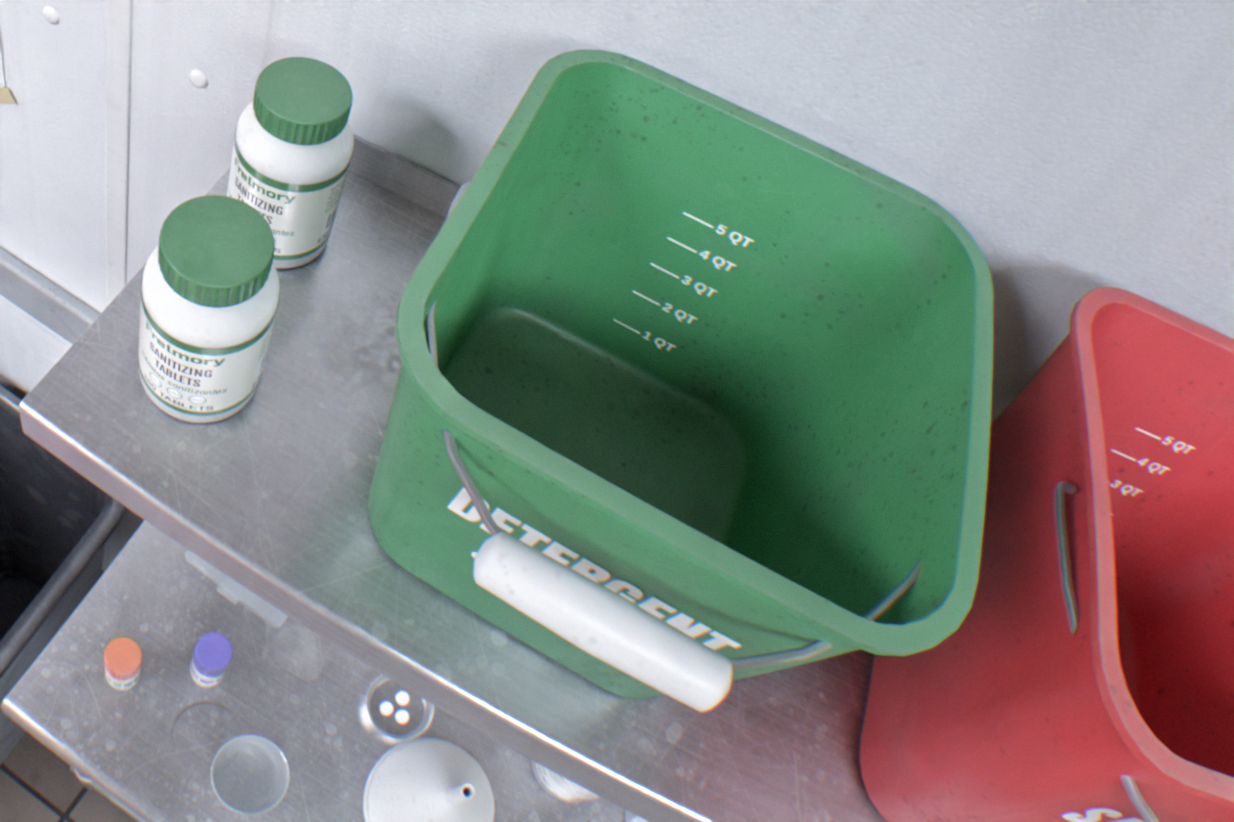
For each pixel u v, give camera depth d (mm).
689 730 326
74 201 845
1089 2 287
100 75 715
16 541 1459
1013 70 319
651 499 414
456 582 363
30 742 1387
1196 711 248
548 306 494
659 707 336
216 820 673
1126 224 309
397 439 336
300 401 465
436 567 366
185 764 711
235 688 768
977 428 257
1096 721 183
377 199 575
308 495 424
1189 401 284
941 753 249
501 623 362
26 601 1586
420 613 378
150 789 693
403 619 376
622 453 435
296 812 678
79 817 1291
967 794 232
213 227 406
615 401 459
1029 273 349
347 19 537
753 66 398
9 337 1139
